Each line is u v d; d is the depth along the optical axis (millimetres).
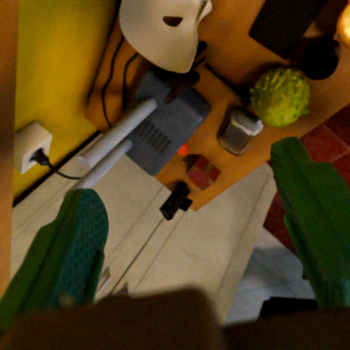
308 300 1423
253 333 54
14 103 126
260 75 518
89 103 786
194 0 479
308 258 99
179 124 594
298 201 91
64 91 652
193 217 1129
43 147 641
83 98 775
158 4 488
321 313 53
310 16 424
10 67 107
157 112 602
